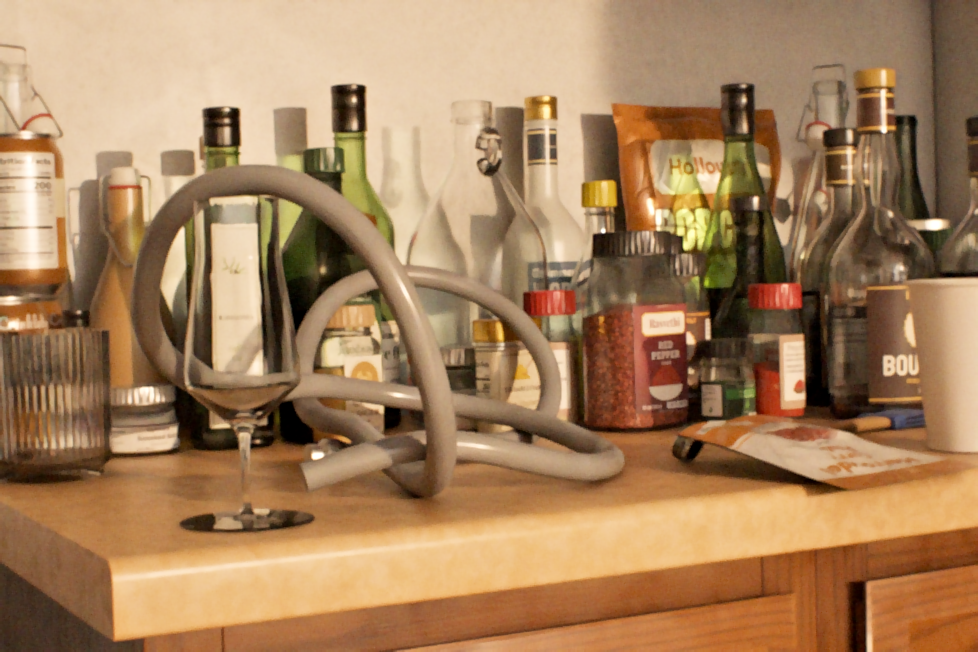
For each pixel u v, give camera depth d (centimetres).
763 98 170.8
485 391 127.9
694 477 100.1
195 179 87.6
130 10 139.3
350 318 122.9
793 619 95.0
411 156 151.9
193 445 128.9
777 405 134.4
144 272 91.6
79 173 137.5
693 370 137.8
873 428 123.9
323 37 147.6
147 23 140.0
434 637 85.9
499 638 86.0
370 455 89.9
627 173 156.1
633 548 88.8
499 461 92.4
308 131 147.1
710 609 92.2
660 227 156.1
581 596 90.0
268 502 94.3
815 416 138.3
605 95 161.7
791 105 172.6
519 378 128.0
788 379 134.3
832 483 93.4
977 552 103.9
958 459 105.0
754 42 170.2
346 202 84.3
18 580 104.2
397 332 139.5
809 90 173.7
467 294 126.2
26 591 102.2
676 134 158.0
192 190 87.5
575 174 160.3
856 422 122.8
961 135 178.3
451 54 153.7
